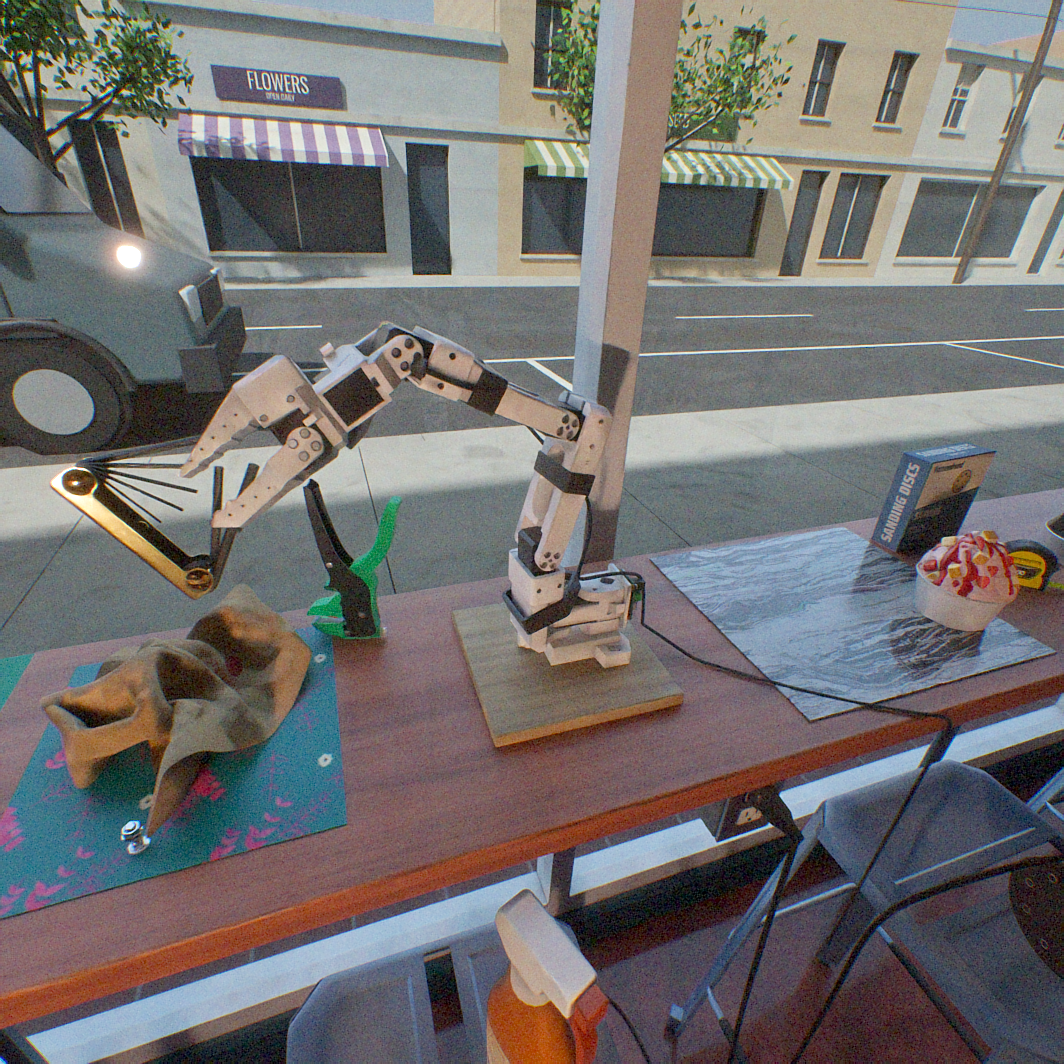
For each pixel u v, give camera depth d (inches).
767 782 19.58
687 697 21.58
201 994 41.74
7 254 128.74
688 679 22.43
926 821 31.09
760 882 57.79
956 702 21.75
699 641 24.48
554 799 17.64
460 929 45.94
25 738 19.08
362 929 45.73
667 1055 45.68
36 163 169.54
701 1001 42.67
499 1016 18.21
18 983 13.14
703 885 54.51
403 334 14.28
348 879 15.34
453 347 14.53
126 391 148.50
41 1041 39.19
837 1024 47.82
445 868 15.98
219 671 20.52
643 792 17.94
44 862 15.49
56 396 143.39
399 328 14.33
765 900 35.64
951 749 63.32
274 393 13.85
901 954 43.65
